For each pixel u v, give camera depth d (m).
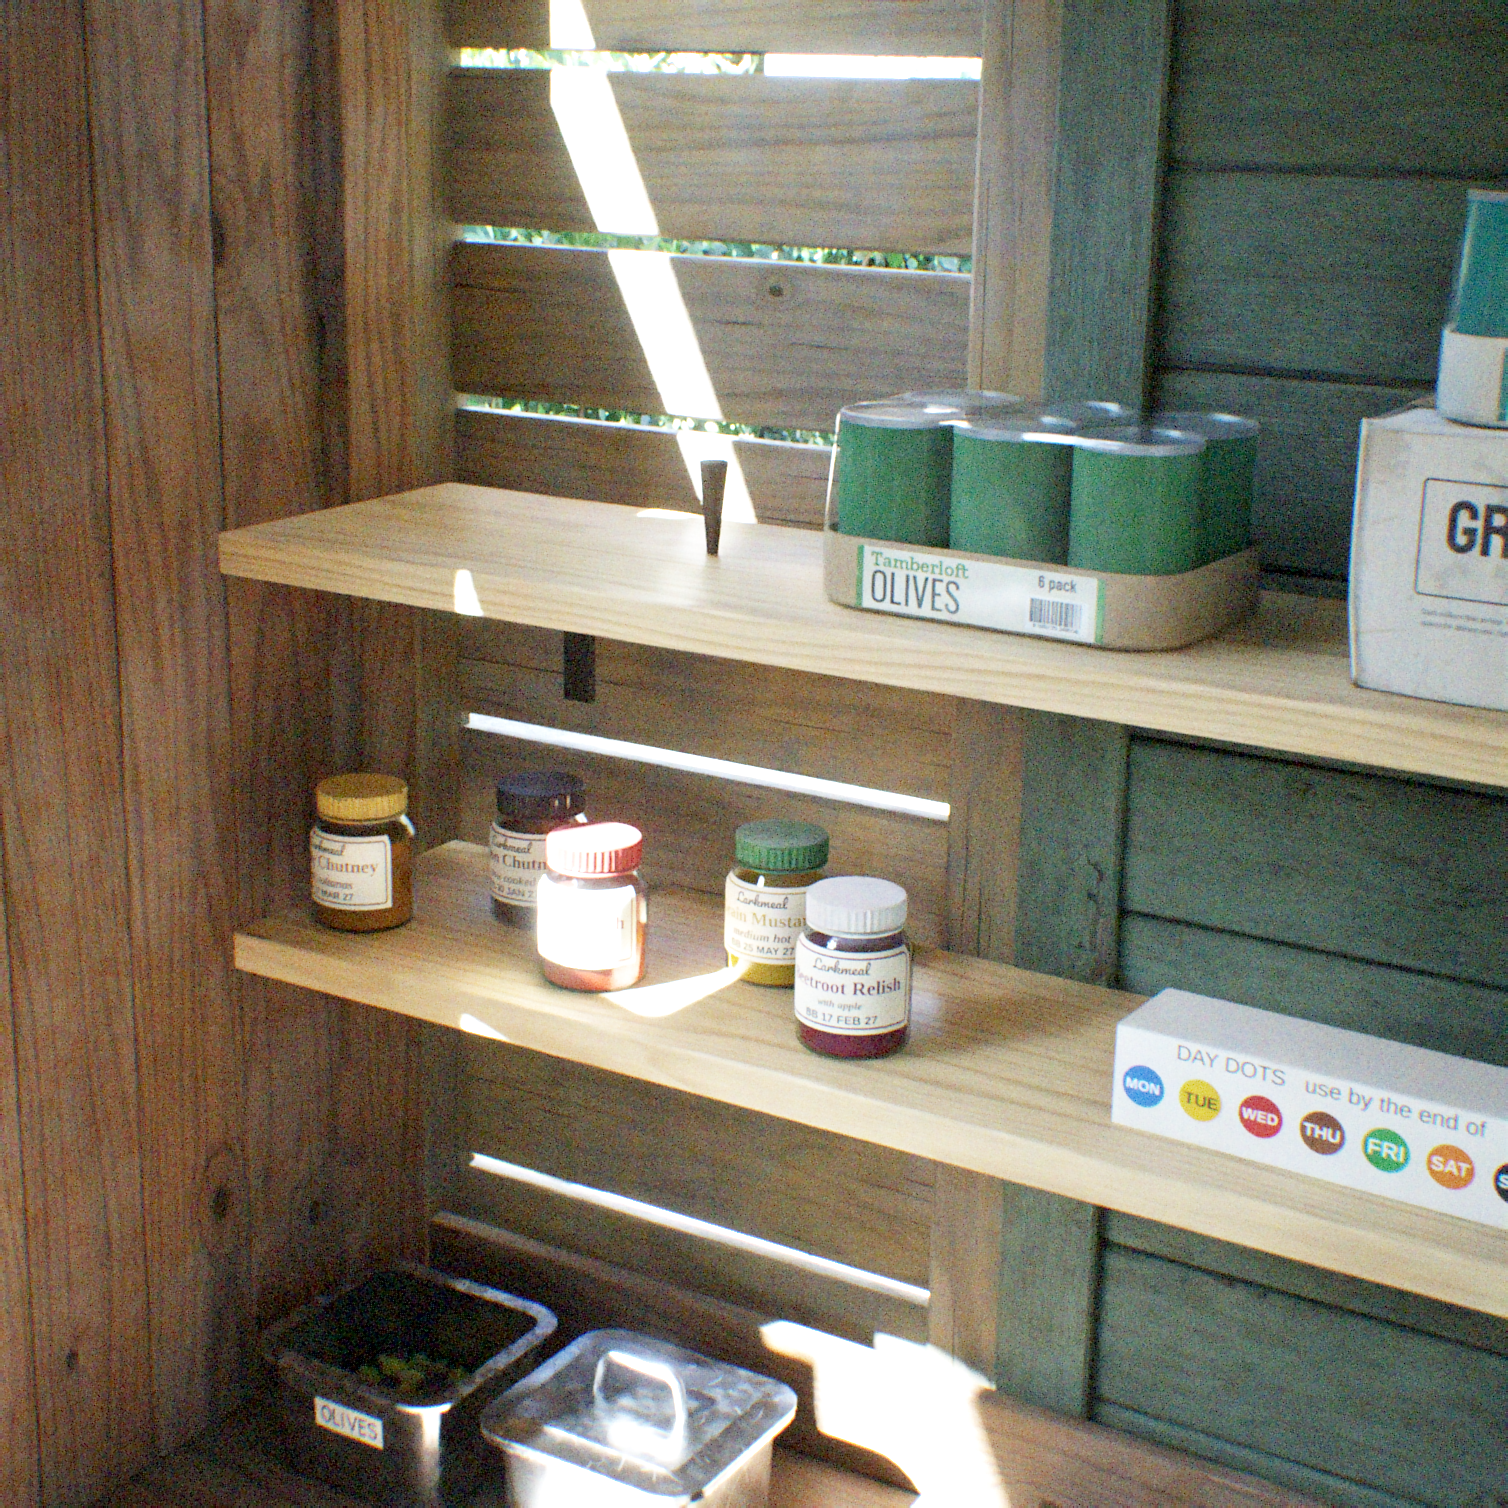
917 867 1.748
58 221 1.517
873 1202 1.832
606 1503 1.605
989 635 1.373
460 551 1.573
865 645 1.374
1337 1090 1.330
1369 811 1.506
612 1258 1.982
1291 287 1.462
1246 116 1.455
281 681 1.758
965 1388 1.719
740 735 1.805
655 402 1.781
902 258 15.445
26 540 1.534
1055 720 1.594
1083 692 1.309
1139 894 1.602
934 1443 1.735
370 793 1.676
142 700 1.642
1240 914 1.567
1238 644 1.362
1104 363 1.523
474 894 1.772
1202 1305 1.644
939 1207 1.740
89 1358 1.697
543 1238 2.017
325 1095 1.875
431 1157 2.004
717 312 1.737
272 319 1.693
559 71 1.765
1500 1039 1.495
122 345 1.578
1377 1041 1.379
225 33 1.615
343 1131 1.905
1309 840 1.531
